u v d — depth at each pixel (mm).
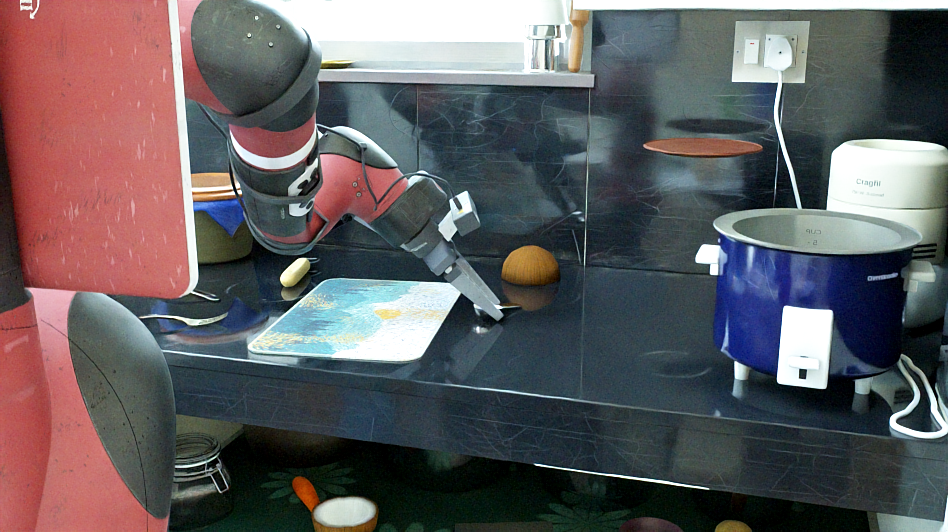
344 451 1676
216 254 1659
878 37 1438
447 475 1543
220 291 1510
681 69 1535
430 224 1325
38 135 462
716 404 1070
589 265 1664
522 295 1486
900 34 1428
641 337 1292
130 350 556
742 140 1534
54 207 470
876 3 1275
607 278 1582
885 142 1406
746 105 1519
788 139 1512
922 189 1289
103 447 519
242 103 858
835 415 1040
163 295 473
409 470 1561
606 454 1090
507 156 1659
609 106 1584
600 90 1582
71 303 559
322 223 1244
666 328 1329
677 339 1284
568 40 1676
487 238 1707
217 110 891
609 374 1160
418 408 1150
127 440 529
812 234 1210
